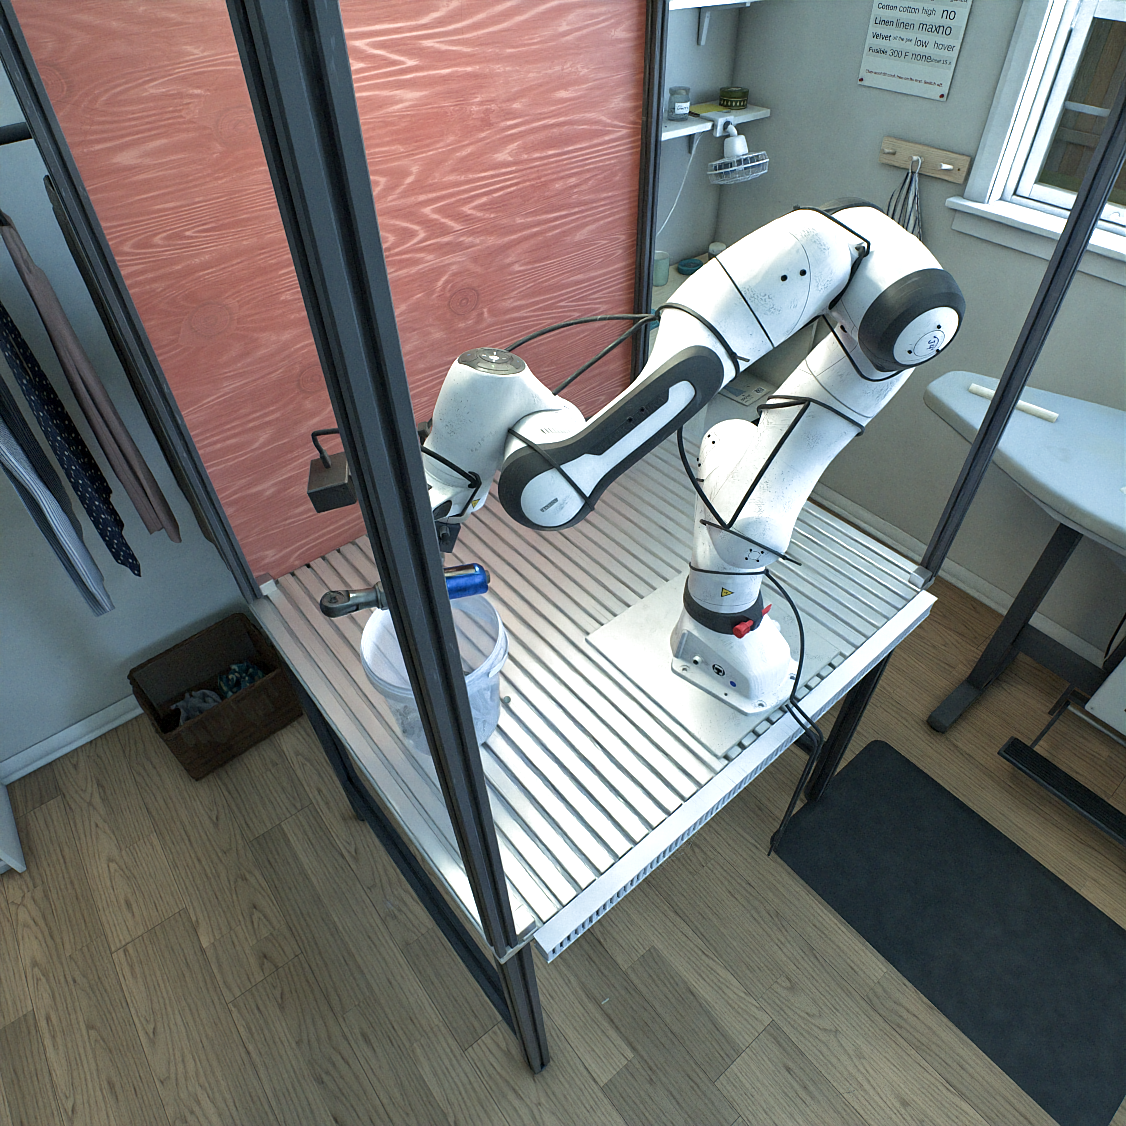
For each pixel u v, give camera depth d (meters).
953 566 2.507
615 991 1.619
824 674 1.188
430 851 0.984
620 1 1.183
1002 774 1.987
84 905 1.762
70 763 2.058
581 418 0.813
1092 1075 1.455
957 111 1.847
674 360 0.681
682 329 0.691
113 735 2.127
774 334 0.703
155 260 0.948
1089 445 1.595
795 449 0.874
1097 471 1.525
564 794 1.043
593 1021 1.576
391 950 1.690
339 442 1.300
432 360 1.337
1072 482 1.498
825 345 0.836
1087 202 0.871
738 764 1.075
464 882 0.952
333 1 0.234
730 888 1.784
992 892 1.748
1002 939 1.667
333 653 1.242
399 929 1.725
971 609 2.435
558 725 1.127
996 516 2.299
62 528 1.219
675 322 0.700
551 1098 1.470
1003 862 1.802
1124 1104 1.416
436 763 0.579
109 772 2.037
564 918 0.920
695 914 1.740
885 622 1.268
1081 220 0.886
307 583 1.360
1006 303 1.978
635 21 1.222
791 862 1.824
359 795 1.755
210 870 1.831
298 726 2.147
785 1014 1.576
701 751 1.089
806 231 0.663
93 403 1.184
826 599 1.308
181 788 2.001
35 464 1.459
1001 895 1.742
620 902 1.765
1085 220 0.877
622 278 1.543
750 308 0.710
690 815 1.019
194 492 1.155
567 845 0.987
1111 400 1.873
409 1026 1.572
